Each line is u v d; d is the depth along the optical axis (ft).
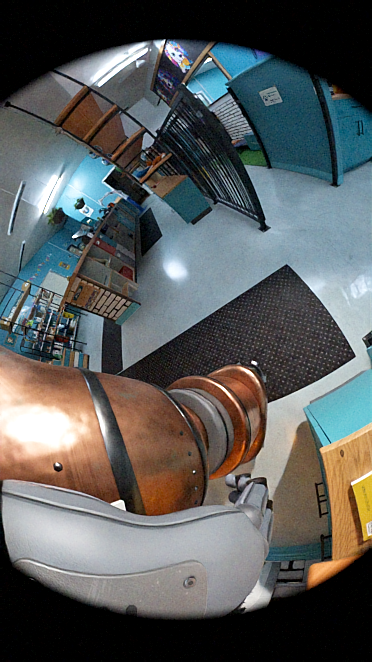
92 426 0.333
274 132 1.560
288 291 2.460
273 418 2.034
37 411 0.249
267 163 3.201
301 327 2.156
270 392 2.230
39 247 15.021
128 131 6.987
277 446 1.778
